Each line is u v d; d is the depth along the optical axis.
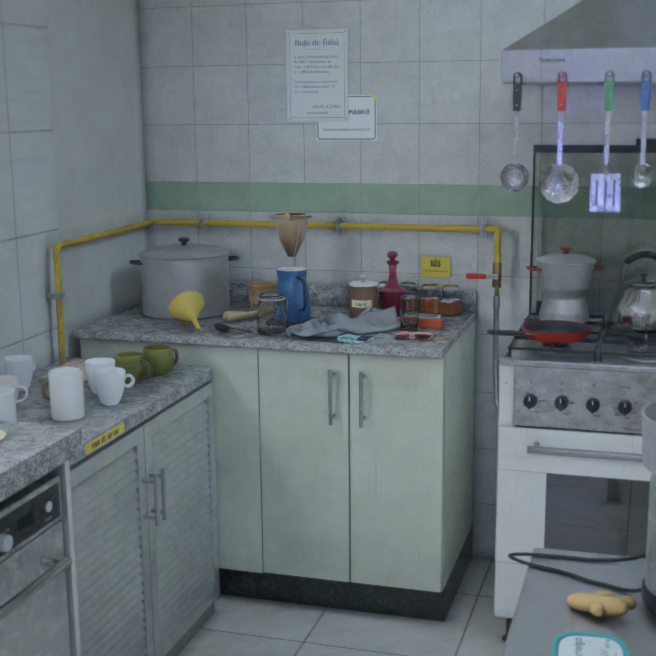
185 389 3.147
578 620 1.552
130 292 3.906
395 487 3.307
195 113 3.871
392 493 3.314
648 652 1.459
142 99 3.917
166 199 3.967
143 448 2.891
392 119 3.678
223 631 3.367
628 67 2.962
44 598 2.328
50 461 2.247
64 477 2.380
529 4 3.482
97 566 2.685
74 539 2.574
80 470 2.574
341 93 3.706
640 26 3.003
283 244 3.488
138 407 2.886
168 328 3.490
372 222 3.767
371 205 3.756
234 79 3.806
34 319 3.292
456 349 3.377
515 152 3.051
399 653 3.222
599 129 3.496
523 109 3.551
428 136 3.655
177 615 3.167
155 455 2.971
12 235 3.157
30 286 3.262
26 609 2.261
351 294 3.554
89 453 2.622
